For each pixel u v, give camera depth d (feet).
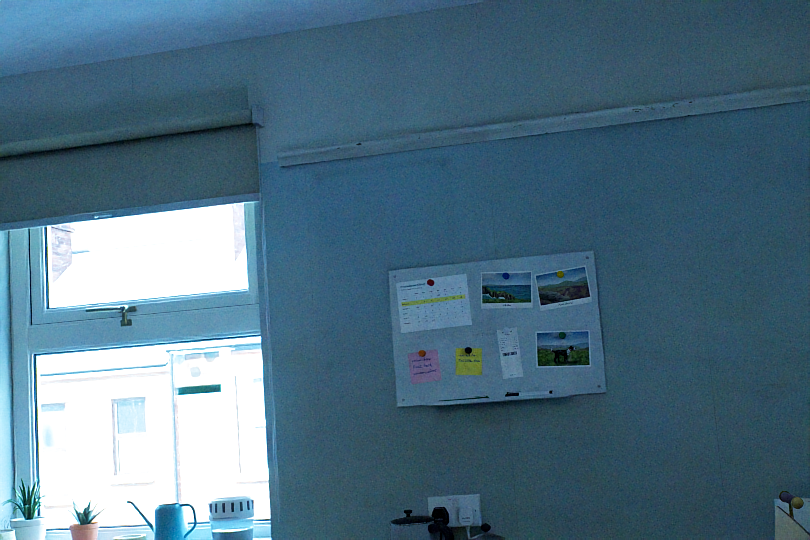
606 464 9.508
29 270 11.865
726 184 9.508
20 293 11.832
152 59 11.001
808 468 9.107
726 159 9.531
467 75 10.181
